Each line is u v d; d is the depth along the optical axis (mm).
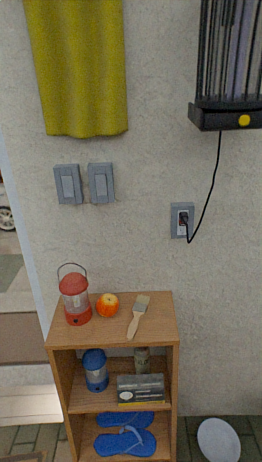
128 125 868
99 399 1153
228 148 903
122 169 928
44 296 1160
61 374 1060
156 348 1302
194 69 805
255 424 1492
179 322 1233
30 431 1502
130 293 1140
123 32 736
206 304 1189
